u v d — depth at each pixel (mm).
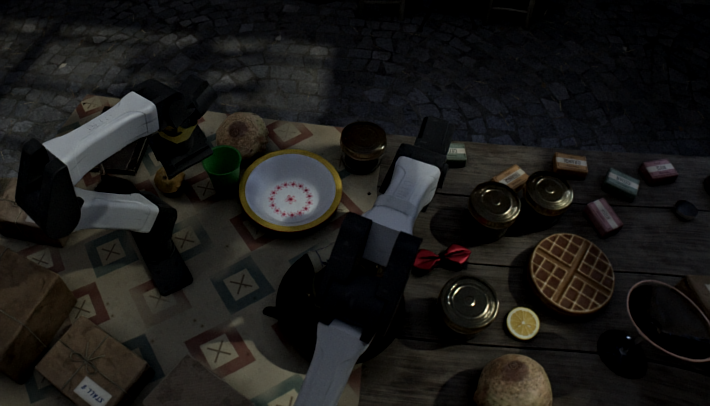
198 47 2923
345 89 2459
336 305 505
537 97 2211
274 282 869
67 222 669
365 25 2921
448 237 892
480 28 2751
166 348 777
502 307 746
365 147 1022
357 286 505
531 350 667
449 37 2712
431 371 679
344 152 1041
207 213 1022
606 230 792
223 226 990
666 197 840
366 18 2979
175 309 841
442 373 672
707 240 742
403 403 644
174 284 876
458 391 641
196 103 863
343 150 1043
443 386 653
